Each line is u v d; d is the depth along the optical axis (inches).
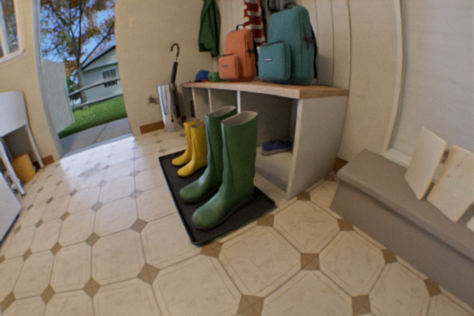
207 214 22.07
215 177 27.95
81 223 21.04
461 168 6.29
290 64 21.77
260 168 33.19
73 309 7.86
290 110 38.98
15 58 19.83
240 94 30.16
